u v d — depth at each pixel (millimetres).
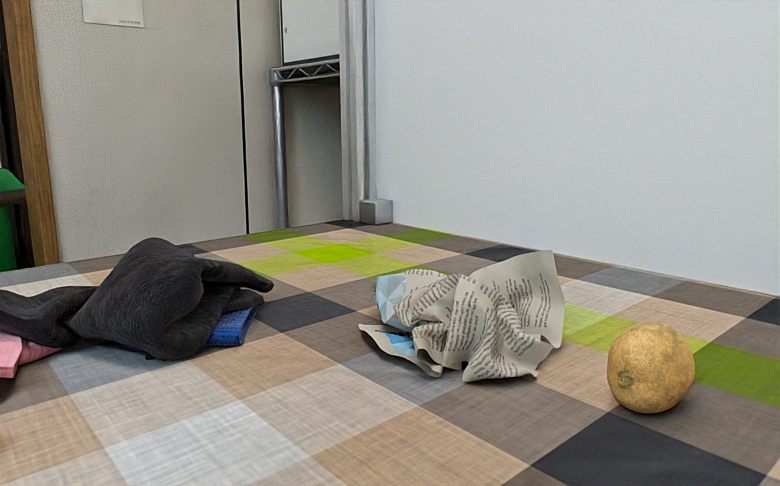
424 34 775
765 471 253
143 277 376
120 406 318
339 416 304
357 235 780
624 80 573
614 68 579
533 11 642
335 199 1405
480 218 740
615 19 572
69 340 392
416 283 431
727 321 437
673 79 537
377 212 849
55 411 314
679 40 529
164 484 249
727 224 518
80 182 1017
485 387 335
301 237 772
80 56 991
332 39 1086
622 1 565
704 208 531
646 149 565
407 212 847
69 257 1021
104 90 1023
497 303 362
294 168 1314
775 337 405
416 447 275
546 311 396
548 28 631
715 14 504
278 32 1241
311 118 1327
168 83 1097
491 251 676
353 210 884
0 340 366
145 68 1066
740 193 507
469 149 740
